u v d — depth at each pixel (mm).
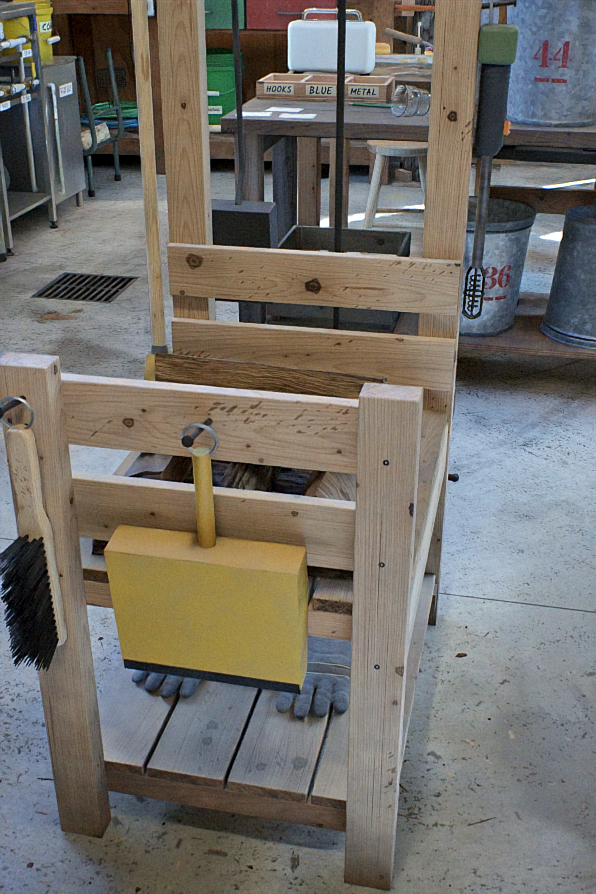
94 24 5793
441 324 1674
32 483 1200
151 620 1270
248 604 1218
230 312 3480
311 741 1504
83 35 5693
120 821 1519
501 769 1610
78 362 3094
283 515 1220
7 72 4243
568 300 2769
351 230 3116
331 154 3800
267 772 1449
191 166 1649
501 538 2211
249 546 1220
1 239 3963
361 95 2875
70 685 1366
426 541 1479
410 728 1693
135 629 1285
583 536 2217
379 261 1630
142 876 1430
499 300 2812
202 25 1571
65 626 1312
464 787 1577
